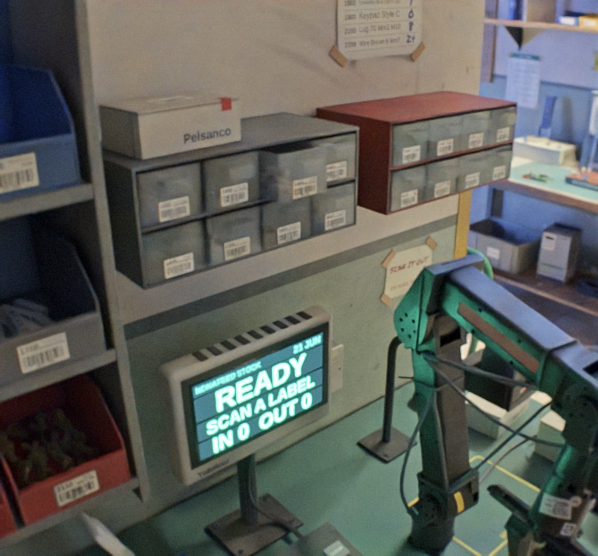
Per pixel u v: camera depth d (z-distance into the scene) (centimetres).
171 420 74.4
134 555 86.3
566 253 322.6
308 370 85.6
